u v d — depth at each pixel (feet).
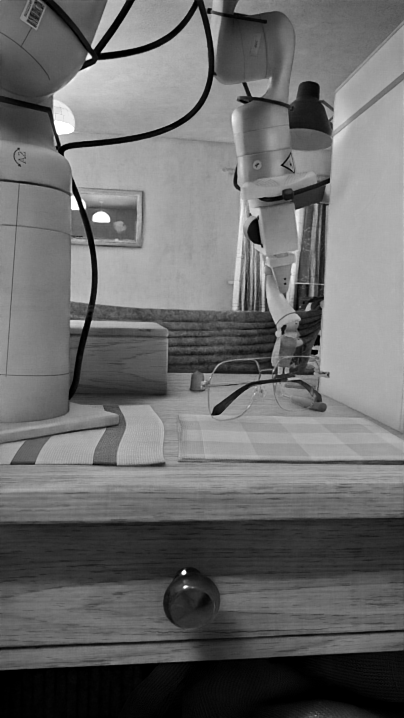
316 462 1.205
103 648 1.181
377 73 1.718
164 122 15.224
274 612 1.216
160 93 13.096
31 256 1.332
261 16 2.136
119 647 1.186
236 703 1.499
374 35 9.936
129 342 1.984
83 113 14.697
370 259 1.743
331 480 1.093
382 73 1.683
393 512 1.092
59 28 1.276
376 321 1.691
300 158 17.249
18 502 0.998
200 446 1.285
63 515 1.011
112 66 11.658
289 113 4.133
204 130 15.817
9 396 1.340
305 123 4.037
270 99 2.187
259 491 1.053
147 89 12.873
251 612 1.209
